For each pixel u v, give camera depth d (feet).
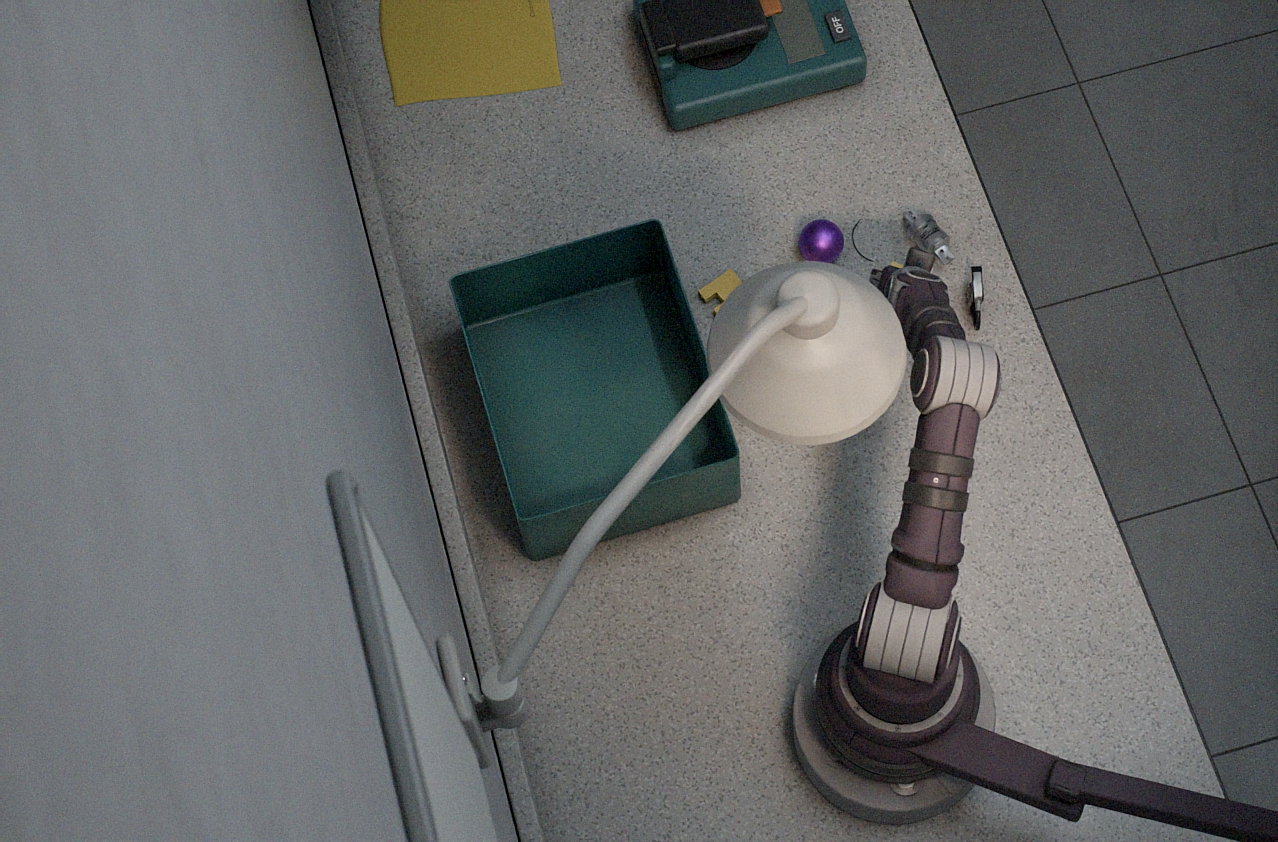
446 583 5.654
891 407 6.470
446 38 7.086
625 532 6.298
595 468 6.408
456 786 3.374
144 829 1.239
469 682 4.453
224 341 2.253
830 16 6.873
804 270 4.824
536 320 6.623
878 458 6.402
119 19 2.112
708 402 4.563
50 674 1.116
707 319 6.618
